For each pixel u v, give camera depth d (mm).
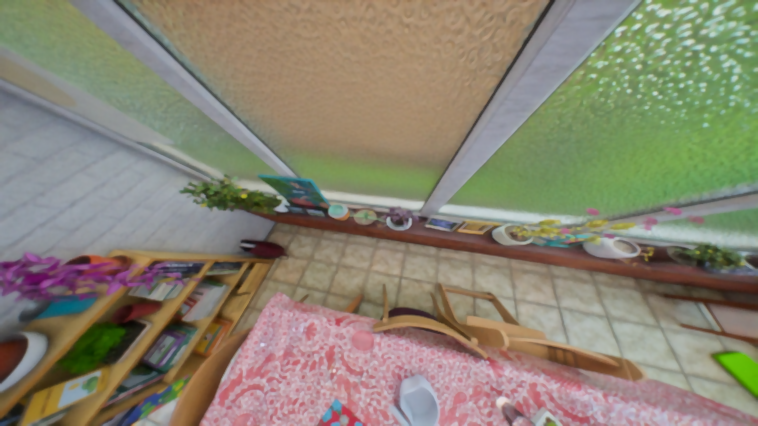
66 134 617
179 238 1013
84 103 519
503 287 1274
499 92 282
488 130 347
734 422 458
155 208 884
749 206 431
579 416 475
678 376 956
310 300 1344
